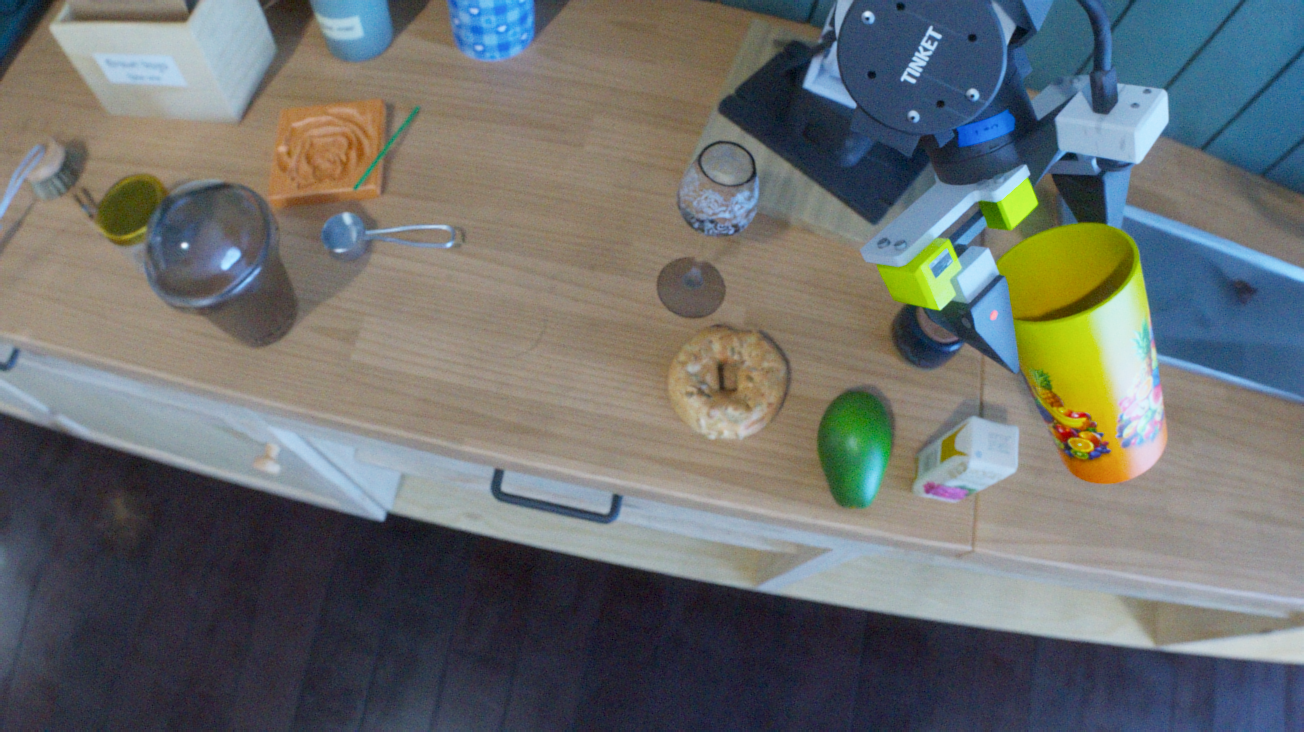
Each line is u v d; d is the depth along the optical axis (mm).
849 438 547
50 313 573
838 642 1425
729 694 1373
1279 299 713
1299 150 718
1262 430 655
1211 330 684
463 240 634
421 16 720
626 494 605
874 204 658
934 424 619
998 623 1347
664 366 613
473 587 1396
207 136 649
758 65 714
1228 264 719
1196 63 665
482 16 650
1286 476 640
